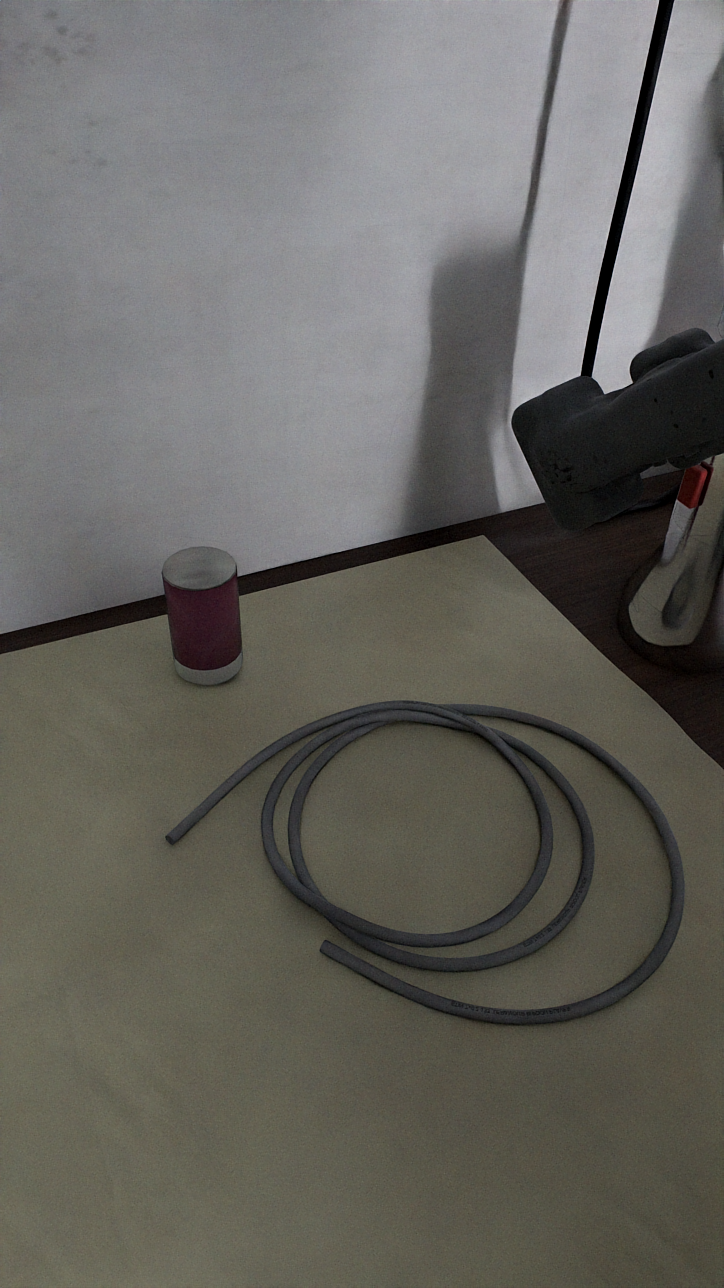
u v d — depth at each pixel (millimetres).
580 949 337
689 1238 266
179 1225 264
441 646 467
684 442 156
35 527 438
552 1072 301
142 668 445
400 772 398
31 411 403
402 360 472
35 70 329
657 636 455
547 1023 314
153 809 379
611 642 476
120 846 363
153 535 470
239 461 466
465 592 503
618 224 424
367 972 321
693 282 527
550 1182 276
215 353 424
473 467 539
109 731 413
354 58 373
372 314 448
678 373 150
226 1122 286
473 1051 306
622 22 414
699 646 448
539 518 566
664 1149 285
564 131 434
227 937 334
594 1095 296
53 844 363
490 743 413
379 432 493
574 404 183
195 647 417
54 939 329
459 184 427
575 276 488
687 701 444
